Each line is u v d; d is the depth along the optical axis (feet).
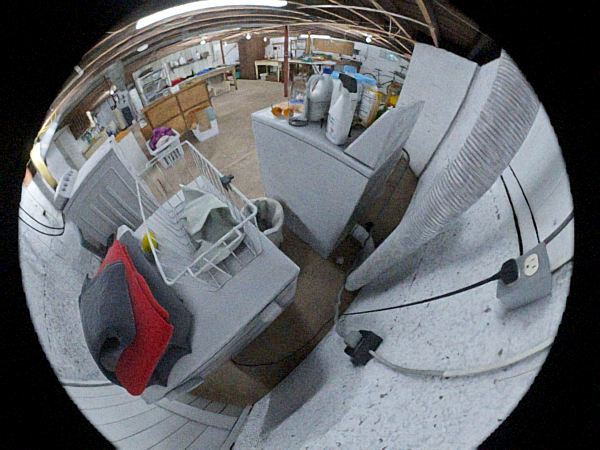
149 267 1.194
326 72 1.527
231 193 5.335
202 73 8.174
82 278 2.119
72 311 1.108
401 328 1.253
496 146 0.356
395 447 0.243
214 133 7.133
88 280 0.739
